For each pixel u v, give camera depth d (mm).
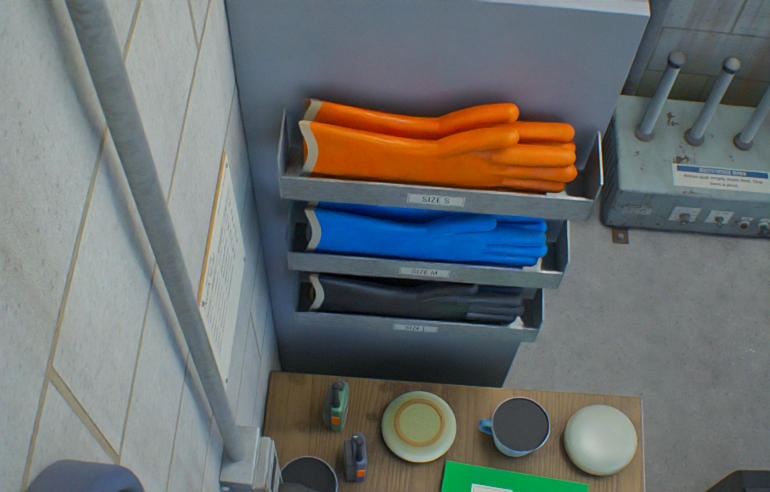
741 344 2783
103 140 657
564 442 1718
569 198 1201
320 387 1786
